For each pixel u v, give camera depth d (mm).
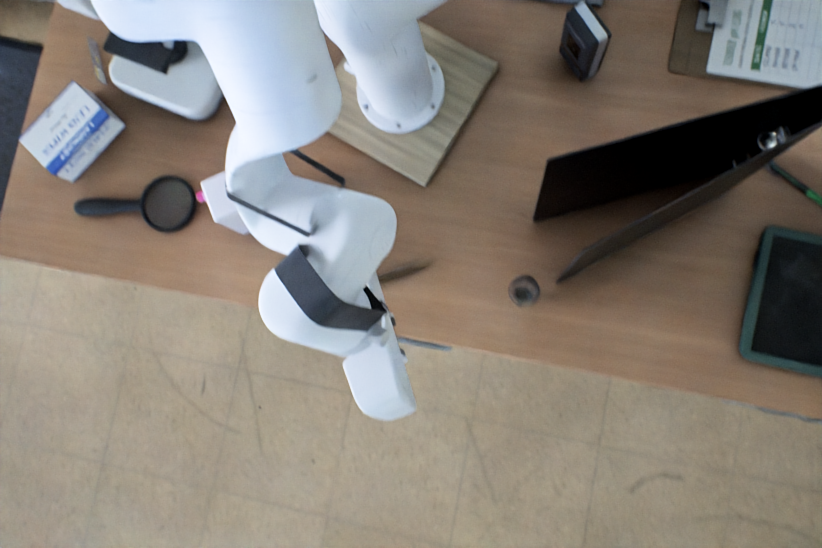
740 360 898
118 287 1834
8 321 1861
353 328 659
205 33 450
